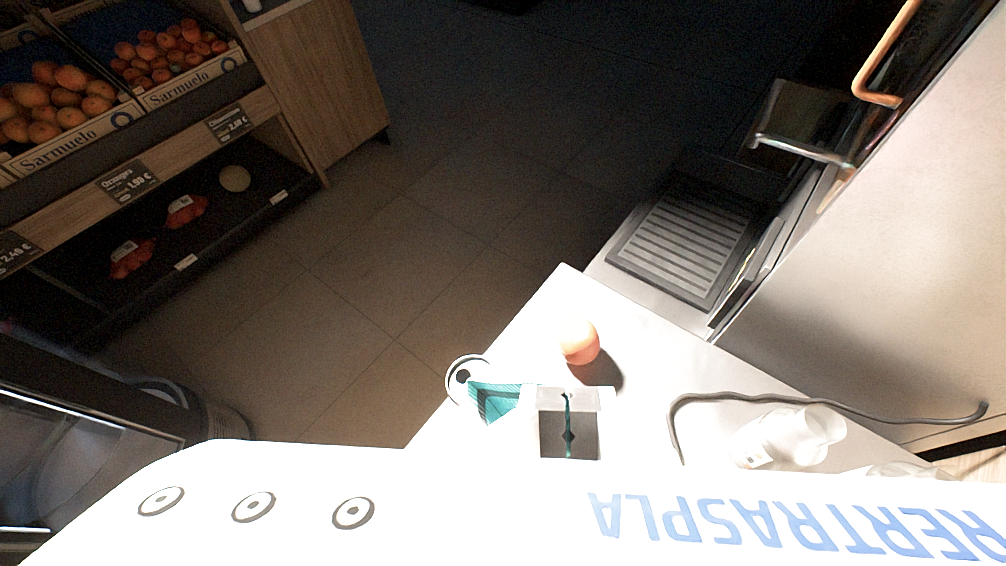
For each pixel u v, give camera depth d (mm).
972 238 364
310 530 73
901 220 390
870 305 470
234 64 1546
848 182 400
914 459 479
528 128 2328
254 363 1601
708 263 830
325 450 95
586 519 71
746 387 542
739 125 2195
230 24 1492
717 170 1004
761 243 591
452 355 1553
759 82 2406
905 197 375
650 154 2118
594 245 1803
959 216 359
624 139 2204
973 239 364
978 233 359
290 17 1621
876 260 430
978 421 484
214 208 1968
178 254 1810
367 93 2068
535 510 74
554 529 70
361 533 72
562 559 65
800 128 942
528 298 1672
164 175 1529
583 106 2408
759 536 66
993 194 334
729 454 497
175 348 1669
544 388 132
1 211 1243
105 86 1343
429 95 2610
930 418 524
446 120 2437
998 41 278
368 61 1989
